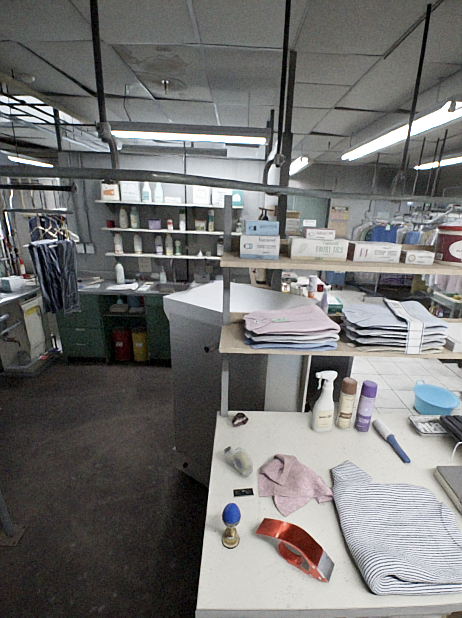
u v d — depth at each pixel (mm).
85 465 2248
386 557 801
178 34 1832
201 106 3229
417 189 7207
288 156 2205
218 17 1630
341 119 3480
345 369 2815
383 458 1226
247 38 1844
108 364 3646
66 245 2096
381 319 1085
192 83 2620
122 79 2573
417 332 1040
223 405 1406
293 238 1016
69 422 2675
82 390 3130
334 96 2772
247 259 1007
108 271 3805
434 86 2433
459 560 850
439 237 1069
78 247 3652
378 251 1043
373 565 788
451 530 937
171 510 1945
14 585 1508
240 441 1285
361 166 7018
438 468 1125
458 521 980
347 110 3166
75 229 3625
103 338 3529
